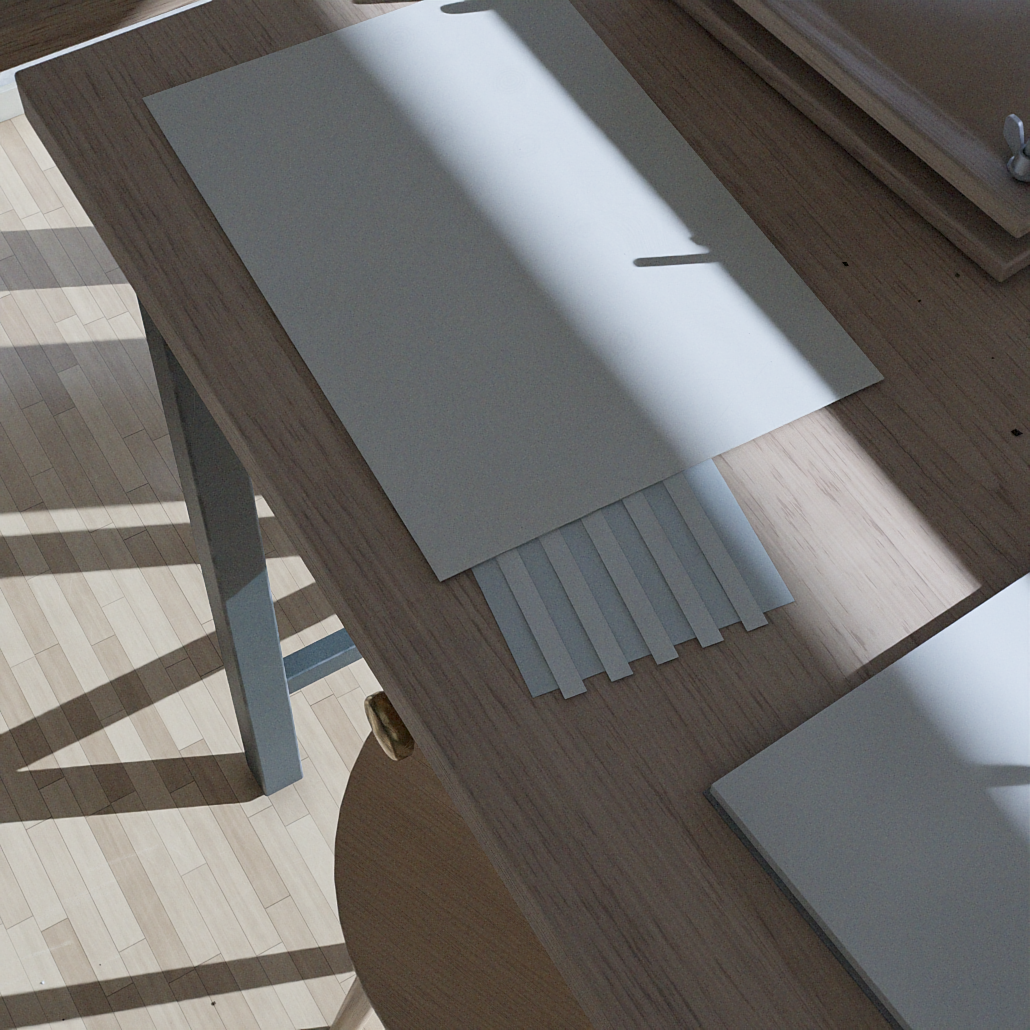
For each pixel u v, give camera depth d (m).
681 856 0.612
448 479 0.693
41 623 1.519
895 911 0.594
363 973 0.901
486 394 0.717
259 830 1.420
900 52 0.777
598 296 0.748
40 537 1.567
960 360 0.738
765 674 0.653
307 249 0.758
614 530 0.685
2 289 1.723
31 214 1.778
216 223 0.767
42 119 0.801
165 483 1.603
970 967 0.584
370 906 0.920
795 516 0.692
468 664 0.651
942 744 0.629
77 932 1.369
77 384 1.662
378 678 0.673
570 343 0.734
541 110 0.810
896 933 0.590
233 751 1.458
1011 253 0.750
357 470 0.697
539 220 0.772
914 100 0.760
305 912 1.383
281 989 1.349
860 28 0.785
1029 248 0.752
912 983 0.581
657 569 0.675
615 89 0.819
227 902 1.386
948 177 0.747
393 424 0.708
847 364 0.731
